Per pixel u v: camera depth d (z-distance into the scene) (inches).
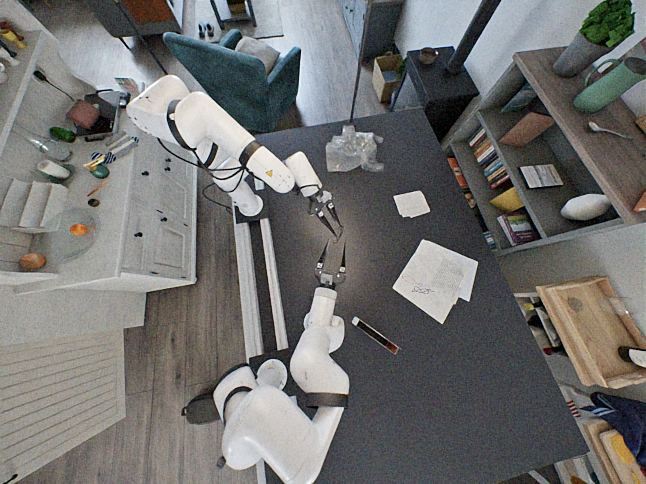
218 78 62.05
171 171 64.59
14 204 40.10
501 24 50.70
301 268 39.82
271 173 21.90
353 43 106.75
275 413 13.29
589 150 30.44
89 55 104.48
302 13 117.28
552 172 41.53
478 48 57.65
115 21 94.79
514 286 58.89
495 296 38.54
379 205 44.25
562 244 45.82
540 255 50.69
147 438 56.48
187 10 117.06
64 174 45.89
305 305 37.70
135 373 61.25
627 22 27.80
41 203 42.52
